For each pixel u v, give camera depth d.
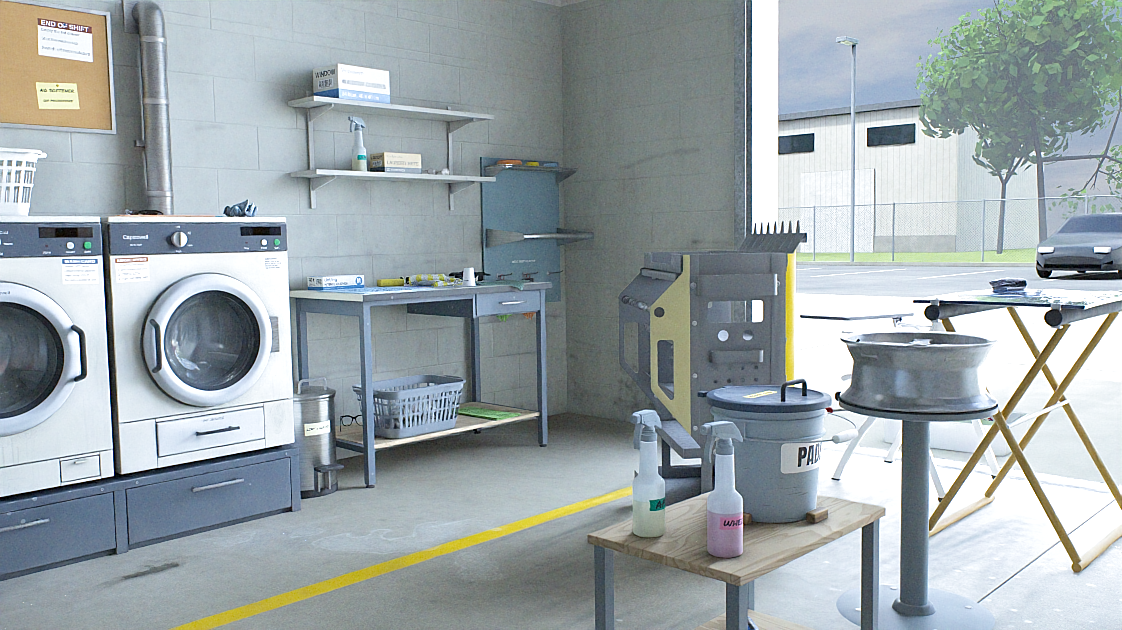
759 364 3.152
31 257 3.133
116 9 3.921
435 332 5.193
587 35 5.647
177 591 3.003
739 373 3.147
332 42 4.655
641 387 3.780
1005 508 3.752
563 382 5.939
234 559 3.298
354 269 4.802
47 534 3.196
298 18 4.517
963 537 3.406
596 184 5.677
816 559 3.201
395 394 4.305
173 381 3.442
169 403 3.483
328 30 4.636
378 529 3.613
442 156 5.176
